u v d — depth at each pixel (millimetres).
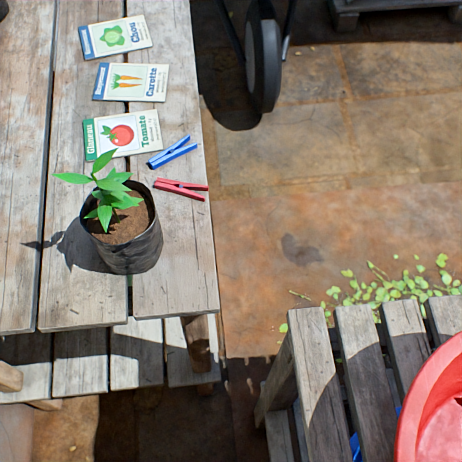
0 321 603
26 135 728
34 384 997
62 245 649
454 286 1388
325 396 526
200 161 708
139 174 698
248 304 1361
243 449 1198
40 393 990
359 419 517
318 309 569
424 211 1495
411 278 1398
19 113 746
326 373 537
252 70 1501
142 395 1253
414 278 1398
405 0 1787
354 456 841
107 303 614
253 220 1478
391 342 554
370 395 527
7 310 609
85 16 841
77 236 655
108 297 617
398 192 1526
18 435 1123
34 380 1001
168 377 1005
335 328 576
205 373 1009
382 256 1427
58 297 617
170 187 677
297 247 1439
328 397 526
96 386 995
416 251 1435
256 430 1217
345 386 970
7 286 623
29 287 622
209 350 862
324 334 556
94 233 571
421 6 1793
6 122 739
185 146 707
